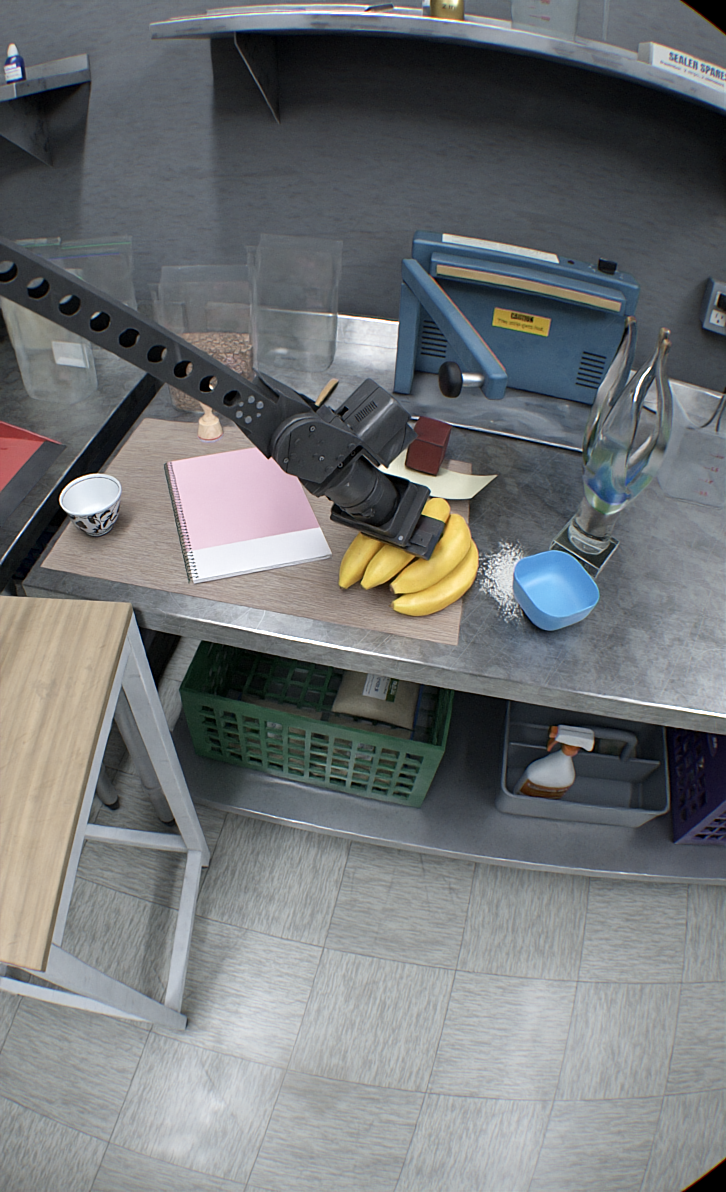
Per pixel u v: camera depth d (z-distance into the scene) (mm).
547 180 880
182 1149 967
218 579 813
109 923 1338
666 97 660
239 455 969
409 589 733
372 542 746
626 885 1300
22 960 489
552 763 1126
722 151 685
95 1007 1089
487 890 1346
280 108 918
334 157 972
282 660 1527
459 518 779
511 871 1370
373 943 1287
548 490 909
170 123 982
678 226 839
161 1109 1034
